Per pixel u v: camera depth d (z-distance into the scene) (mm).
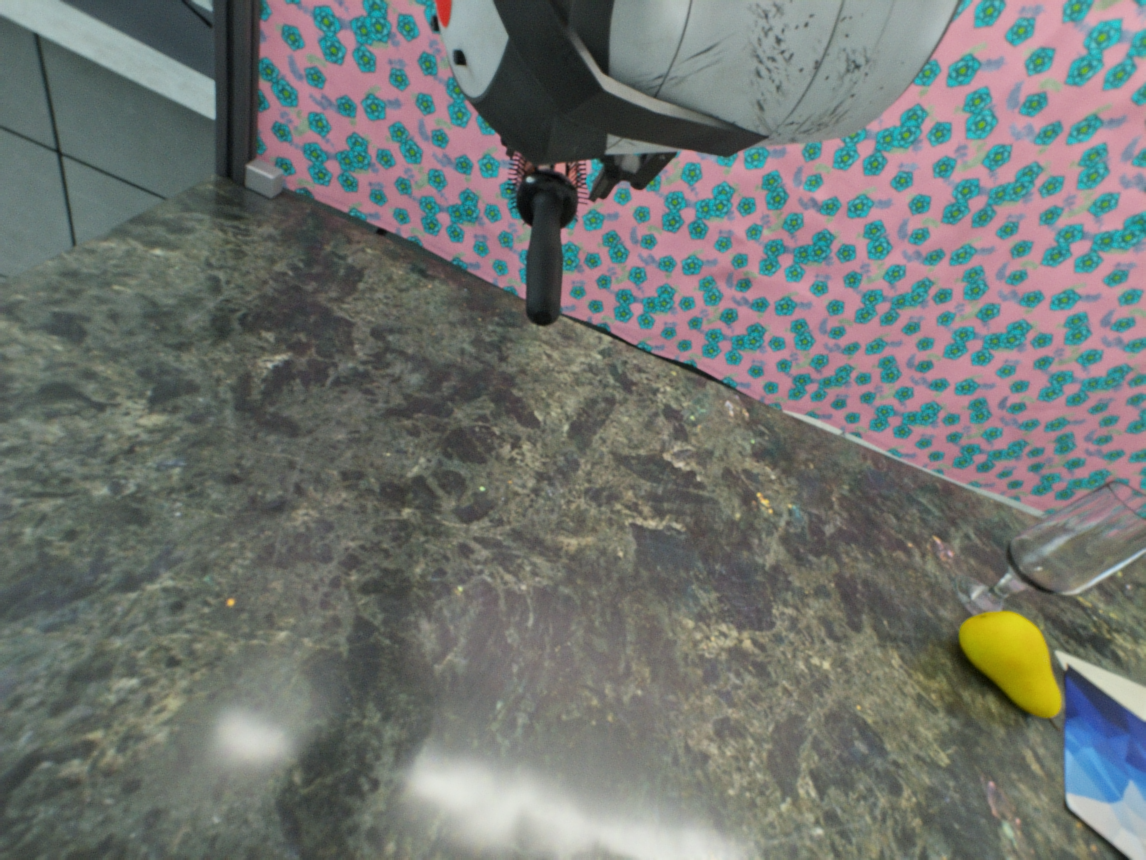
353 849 350
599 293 830
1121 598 894
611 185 488
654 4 175
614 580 551
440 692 423
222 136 714
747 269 791
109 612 384
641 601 547
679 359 884
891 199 721
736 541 656
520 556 528
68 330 512
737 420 833
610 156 441
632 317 845
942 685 629
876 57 219
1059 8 615
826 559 696
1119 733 685
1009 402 865
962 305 795
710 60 199
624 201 746
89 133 851
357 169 766
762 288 807
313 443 525
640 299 828
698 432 774
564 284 817
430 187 772
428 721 407
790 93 219
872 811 498
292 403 546
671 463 706
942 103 666
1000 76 646
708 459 741
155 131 838
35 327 503
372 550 476
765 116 226
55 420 455
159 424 483
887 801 510
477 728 416
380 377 613
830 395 894
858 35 211
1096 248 741
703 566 609
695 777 455
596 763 433
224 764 354
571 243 779
